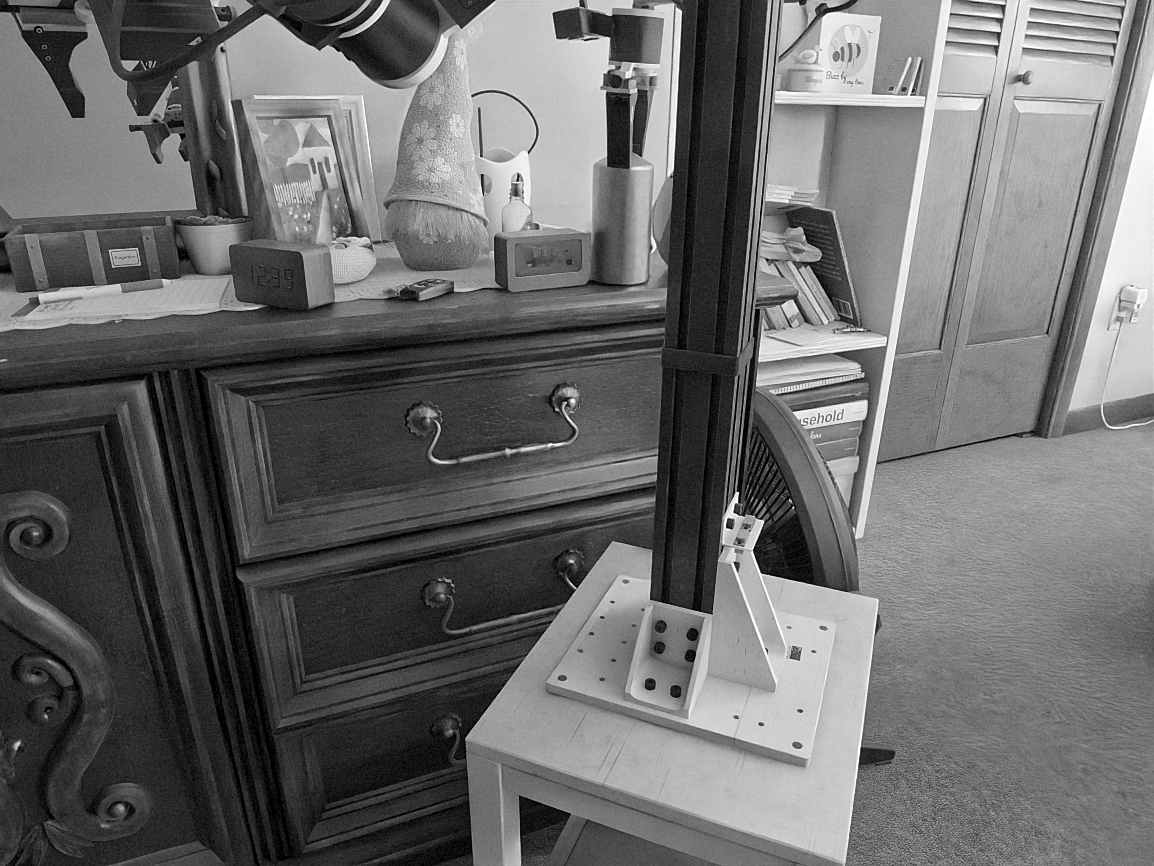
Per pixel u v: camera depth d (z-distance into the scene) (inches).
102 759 34.19
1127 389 103.41
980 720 53.38
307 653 36.04
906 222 64.27
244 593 32.57
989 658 59.48
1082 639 61.61
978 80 76.17
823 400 68.13
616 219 34.99
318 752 38.84
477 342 33.38
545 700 28.44
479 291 34.78
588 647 30.63
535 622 40.58
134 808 35.33
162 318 30.13
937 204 79.85
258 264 31.33
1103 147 86.54
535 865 42.90
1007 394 95.16
